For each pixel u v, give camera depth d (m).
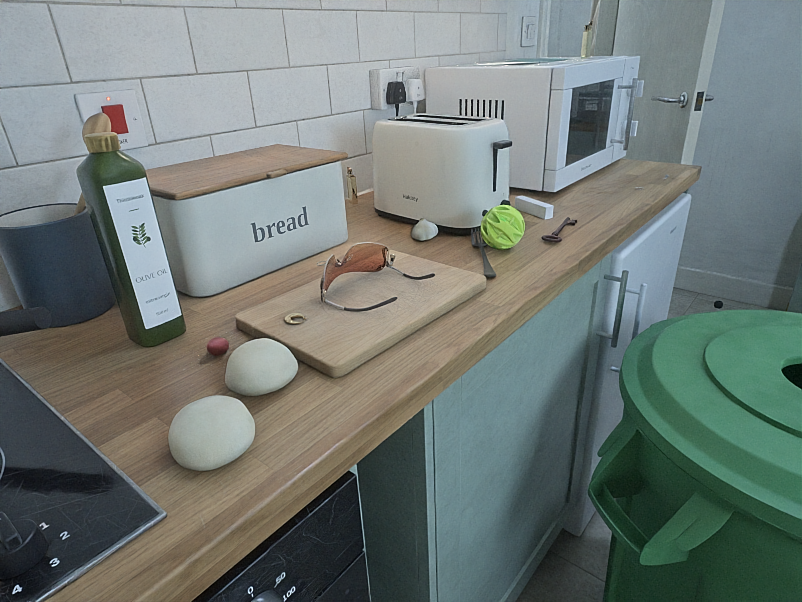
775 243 2.471
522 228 0.865
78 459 0.465
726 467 0.695
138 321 0.629
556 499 1.208
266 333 0.634
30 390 0.567
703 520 0.706
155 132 0.867
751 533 0.684
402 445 0.673
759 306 2.590
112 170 0.560
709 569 0.755
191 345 0.649
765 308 2.569
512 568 1.076
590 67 1.142
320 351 0.589
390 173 1.023
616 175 1.339
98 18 0.766
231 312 0.726
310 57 1.066
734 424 0.732
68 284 0.688
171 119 0.882
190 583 0.380
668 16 1.875
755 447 0.691
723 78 2.366
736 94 2.357
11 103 0.713
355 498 0.514
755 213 2.477
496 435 0.832
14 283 0.684
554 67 1.066
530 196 1.196
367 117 1.232
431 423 0.641
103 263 0.736
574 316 0.983
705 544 0.747
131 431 0.506
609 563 1.043
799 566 0.658
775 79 2.254
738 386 0.793
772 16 2.187
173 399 0.549
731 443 0.701
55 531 0.396
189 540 0.390
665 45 1.903
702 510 0.710
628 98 1.374
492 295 0.741
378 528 0.791
